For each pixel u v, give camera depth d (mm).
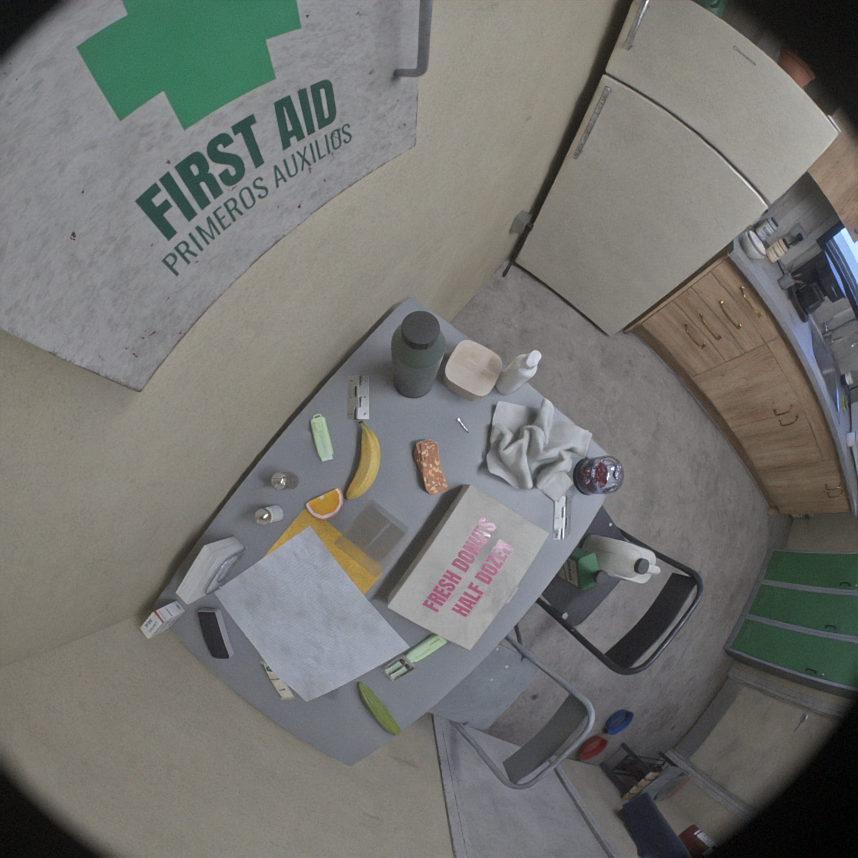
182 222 132
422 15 88
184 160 104
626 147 659
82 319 111
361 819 350
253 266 337
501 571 567
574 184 951
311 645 579
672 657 1133
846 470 484
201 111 87
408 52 132
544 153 824
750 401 1054
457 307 1462
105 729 211
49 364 167
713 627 1150
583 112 764
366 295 644
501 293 1593
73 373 198
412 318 464
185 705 441
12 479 157
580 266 1293
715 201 550
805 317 598
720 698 905
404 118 196
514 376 599
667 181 647
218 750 376
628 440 1430
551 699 1131
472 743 666
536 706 1125
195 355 351
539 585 615
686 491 1366
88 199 74
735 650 961
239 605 594
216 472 588
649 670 1127
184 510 554
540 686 1156
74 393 209
